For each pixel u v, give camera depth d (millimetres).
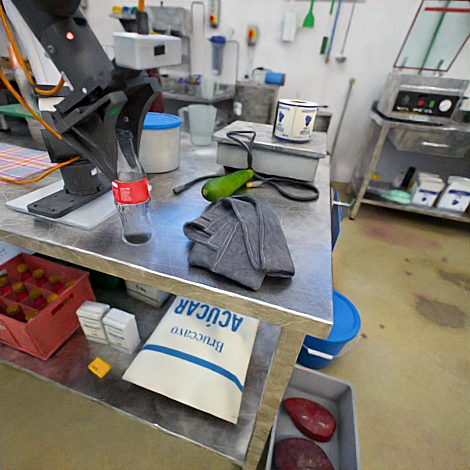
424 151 1911
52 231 425
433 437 976
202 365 810
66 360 917
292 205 571
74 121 284
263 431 572
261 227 390
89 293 1048
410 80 1764
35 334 847
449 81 1707
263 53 2487
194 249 387
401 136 1931
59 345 948
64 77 281
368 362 1209
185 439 757
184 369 809
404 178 2528
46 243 406
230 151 687
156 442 900
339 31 2239
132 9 2468
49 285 1049
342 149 2716
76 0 234
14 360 903
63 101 286
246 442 758
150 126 590
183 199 556
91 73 276
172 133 637
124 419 949
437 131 1816
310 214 542
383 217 2454
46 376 867
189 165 734
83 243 405
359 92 2419
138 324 1060
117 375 887
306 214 541
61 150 423
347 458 846
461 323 1447
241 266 356
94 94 285
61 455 853
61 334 954
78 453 860
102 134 305
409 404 1068
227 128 747
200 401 783
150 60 247
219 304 356
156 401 830
